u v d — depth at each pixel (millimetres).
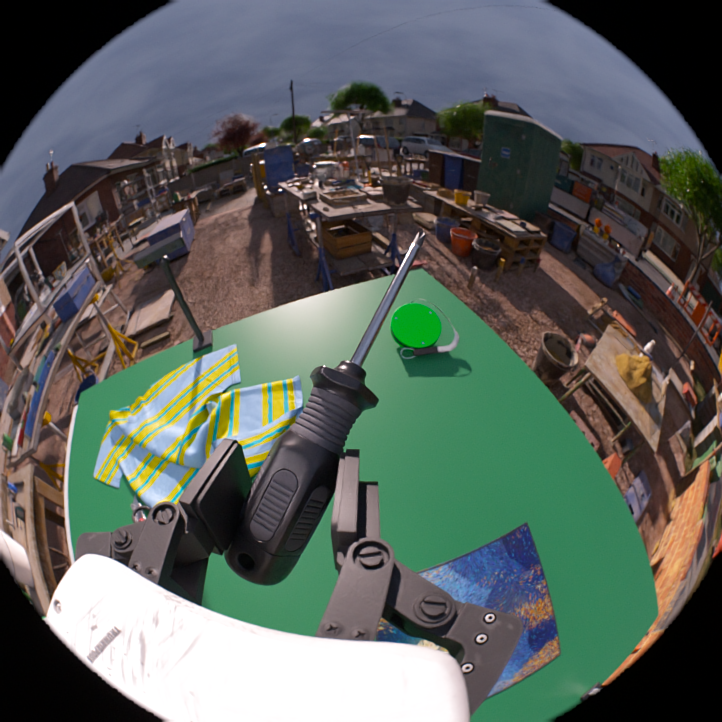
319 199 1709
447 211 2913
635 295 2412
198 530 60
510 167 3112
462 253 2650
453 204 2811
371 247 2094
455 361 571
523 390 512
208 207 5269
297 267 2540
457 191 2774
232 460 88
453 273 2435
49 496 352
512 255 2380
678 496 580
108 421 453
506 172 3251
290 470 86
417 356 583
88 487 323
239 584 275
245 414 487
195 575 52
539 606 209
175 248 424
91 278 1167
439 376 545
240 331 652
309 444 91
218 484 75
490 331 637
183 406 495
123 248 4251
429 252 2730
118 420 437
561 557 264
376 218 3184
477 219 2540
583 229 3072
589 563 232
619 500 297
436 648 198
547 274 2587
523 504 351
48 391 584
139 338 1932
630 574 155
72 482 313
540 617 191
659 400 658
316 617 250
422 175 5899
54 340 818
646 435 567
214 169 7386
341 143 8336
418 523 354
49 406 1324
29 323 885
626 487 904
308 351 598
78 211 4560
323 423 96
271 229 3397
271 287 2303
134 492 351
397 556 320
